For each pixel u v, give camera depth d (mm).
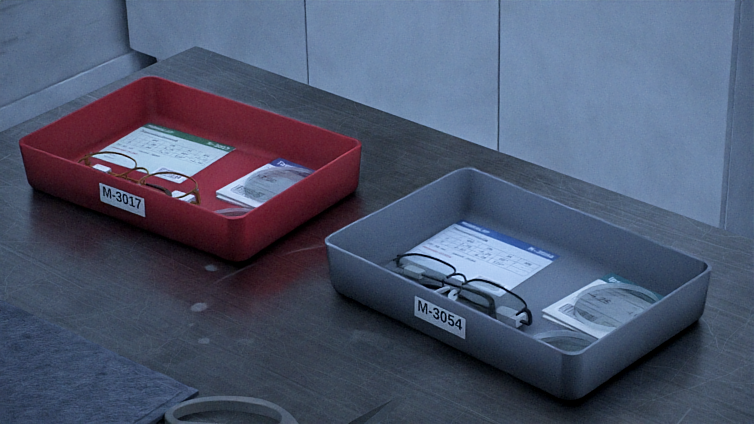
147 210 1575
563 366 1340
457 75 3372
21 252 1567
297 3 3573
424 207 1560
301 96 1819
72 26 3853
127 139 1736
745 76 3024
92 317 1476
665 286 1473
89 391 1378
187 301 1493
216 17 3740
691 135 3080
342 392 1377
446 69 3384
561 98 3233
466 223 1584
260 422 1347
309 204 1589
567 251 1532
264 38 3671
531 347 1356
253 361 1416
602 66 3148
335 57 3560
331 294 1498
